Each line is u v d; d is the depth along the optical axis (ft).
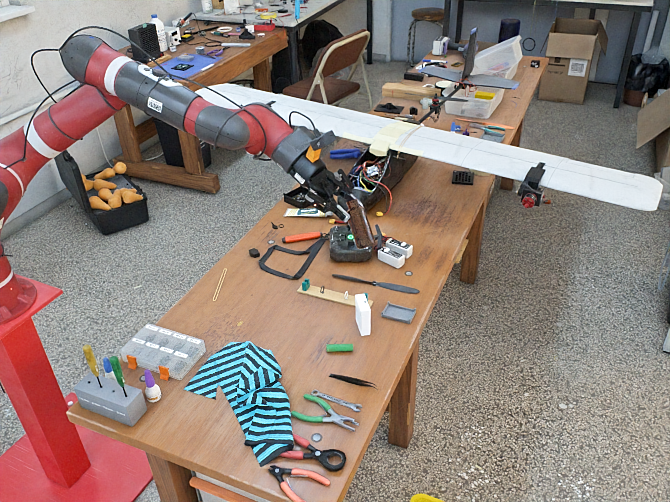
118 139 12.898
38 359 5.732
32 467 6.760
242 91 7.972
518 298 9.010
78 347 8.410
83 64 4.369
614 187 5.837
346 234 5.967
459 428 7.083
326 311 5.244
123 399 4.215
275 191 11.943
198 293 5.504
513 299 8.994
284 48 14.149
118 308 9.088
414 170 7.380
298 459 3.992
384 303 5.311
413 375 6.303
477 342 8.262
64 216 11.379
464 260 9.149
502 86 8.416
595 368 7.804
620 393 7.449
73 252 10.368
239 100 7.662
